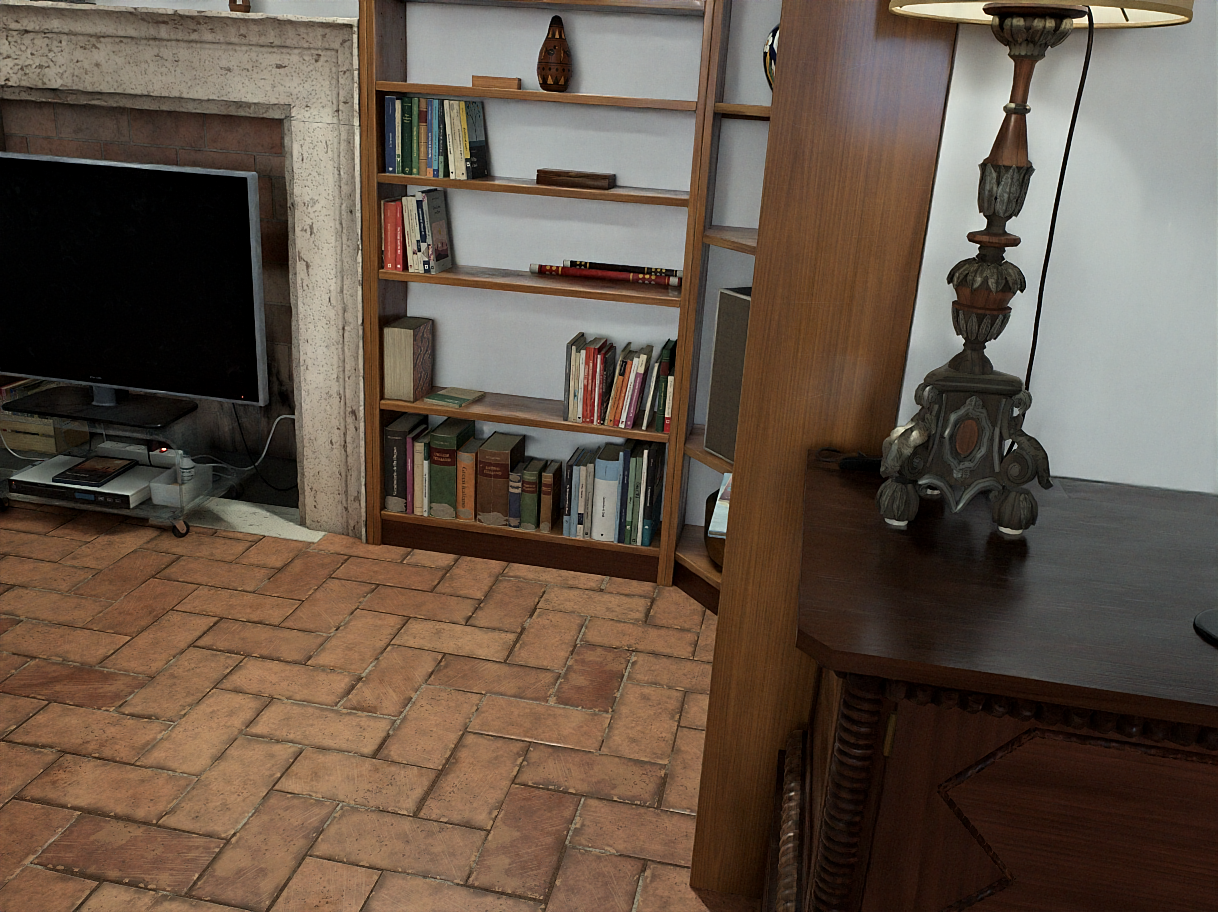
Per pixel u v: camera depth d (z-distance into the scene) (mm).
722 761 1620
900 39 1259
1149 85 1210
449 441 2749
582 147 2627
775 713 1576
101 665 2223
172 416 2791
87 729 2008
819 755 1281
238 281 2641
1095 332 1305
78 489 2797
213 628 2396
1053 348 1321
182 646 2314
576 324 2773
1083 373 1323
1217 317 1273
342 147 2577
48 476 2865
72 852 1695
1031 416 1352
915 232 1324
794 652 1538
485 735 2069
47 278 2744
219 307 2674
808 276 1367
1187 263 1261
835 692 1149
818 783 1240
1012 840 967
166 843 1727
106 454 3127
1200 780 913
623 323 2747
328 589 2611
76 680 2163
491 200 2714
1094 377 1322
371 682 2222
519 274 2693
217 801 1833
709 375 2746
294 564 2733
